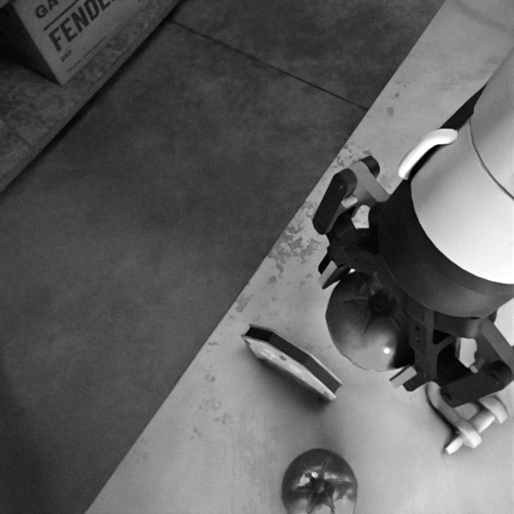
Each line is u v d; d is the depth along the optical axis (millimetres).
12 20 1705
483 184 264
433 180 289
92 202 1840
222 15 2123
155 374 1608
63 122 1847
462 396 382
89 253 1769
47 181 1881
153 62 2054
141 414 1568
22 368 1640
